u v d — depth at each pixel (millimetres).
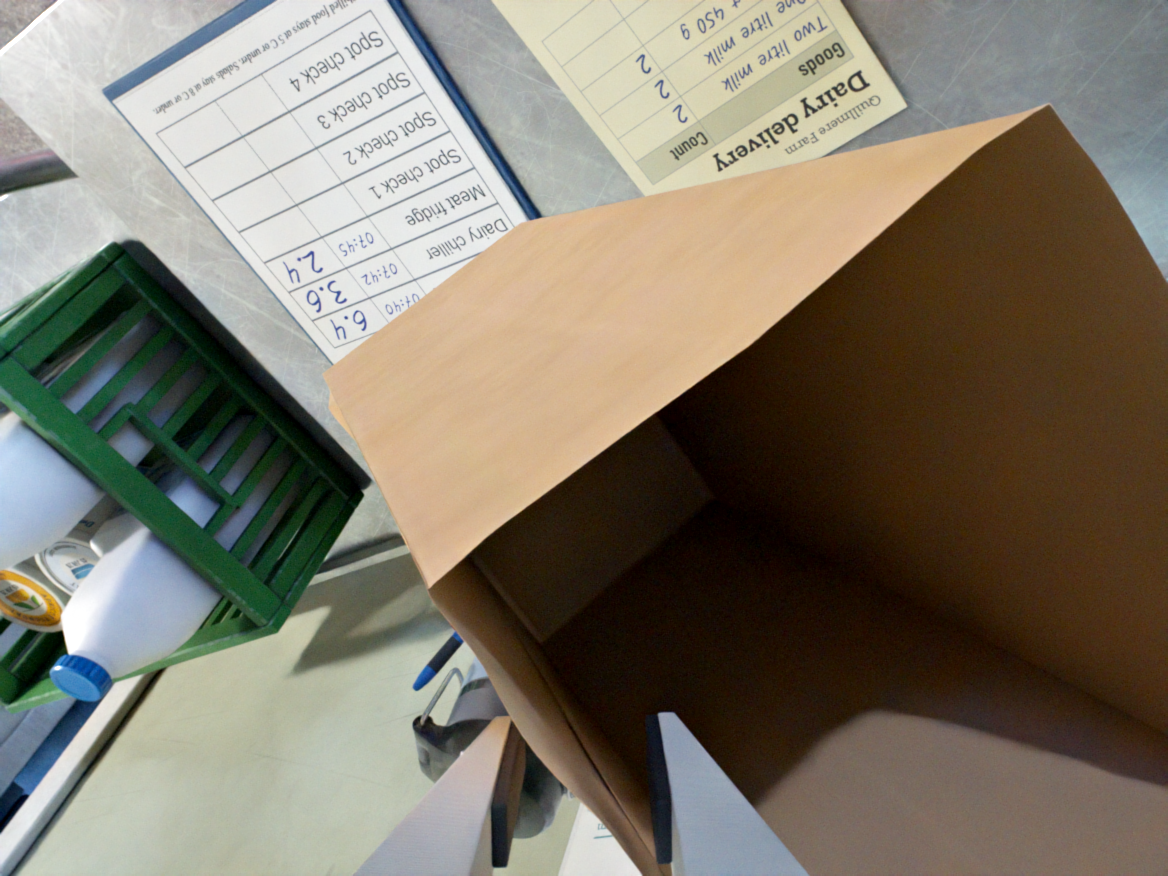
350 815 927
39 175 806
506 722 168
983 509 259
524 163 644
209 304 786
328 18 611
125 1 645
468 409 215
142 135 697
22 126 1886
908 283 215
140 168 722
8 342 800
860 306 239
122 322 879
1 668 1111
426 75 618
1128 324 167
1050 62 535
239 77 651
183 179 712
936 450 259
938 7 531
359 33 612
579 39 584
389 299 732
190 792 1117
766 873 117
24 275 955
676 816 132
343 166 672
